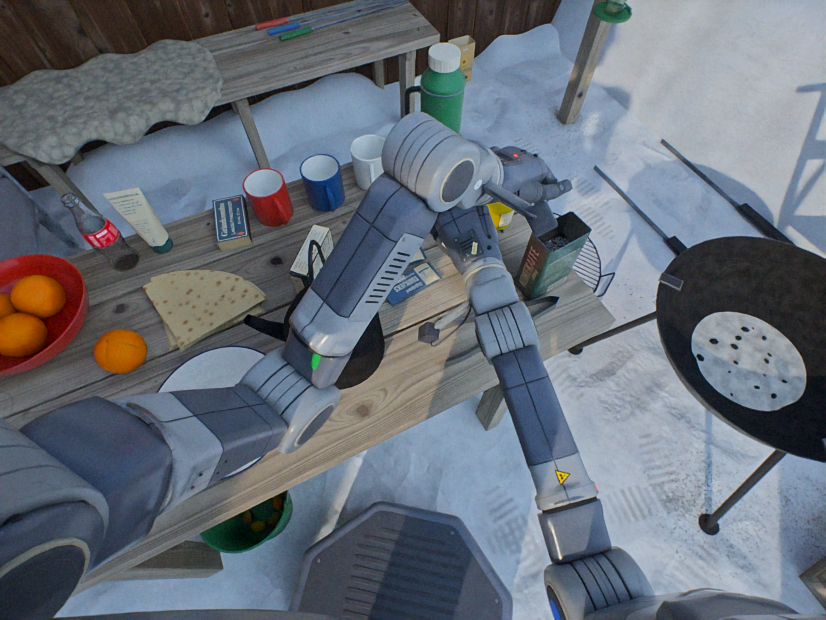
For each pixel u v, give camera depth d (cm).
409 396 73.1
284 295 82.9
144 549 61.9
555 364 155.1
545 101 228.4
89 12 158.0
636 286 171.4
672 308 121.7
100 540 24.1
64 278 80.2
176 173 200.2
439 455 139.3
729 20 181.6
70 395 73.0
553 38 248.9
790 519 130.4
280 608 119.1
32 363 69.1
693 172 202.9
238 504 64.8
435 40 180.3
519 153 51.5
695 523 129.8
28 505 19.8
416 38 176.9
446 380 74.6
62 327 78.7
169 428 30.6
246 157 204.3
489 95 230.9
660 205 192.6
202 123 206.0
